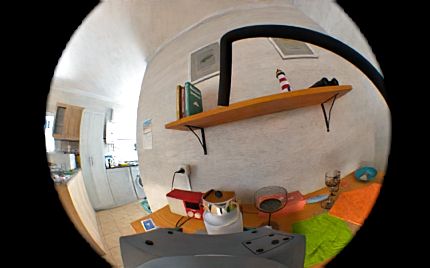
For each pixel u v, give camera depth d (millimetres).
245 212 336
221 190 157
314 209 168
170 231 57
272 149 410
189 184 552
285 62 398
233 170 472
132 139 2178
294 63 375
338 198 112
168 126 411
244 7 505
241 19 530
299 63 362
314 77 325
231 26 561
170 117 677
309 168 320
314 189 283
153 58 1032
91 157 705
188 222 293
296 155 359
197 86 606
